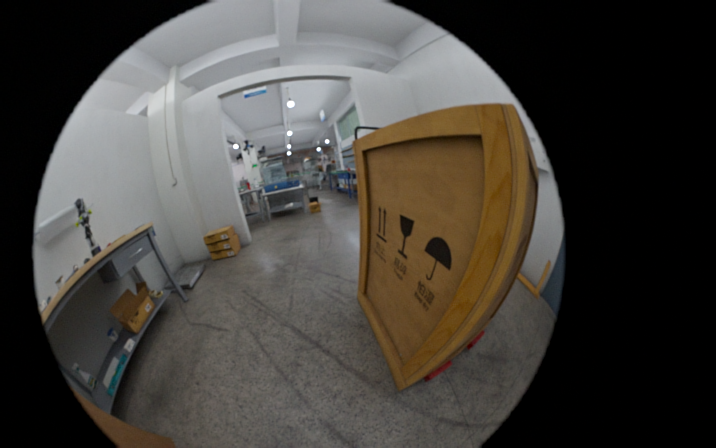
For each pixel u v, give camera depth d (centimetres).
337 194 524.5
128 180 95.7
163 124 108.3
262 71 107.7
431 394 31.3
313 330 87.4
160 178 147.7
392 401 38.1
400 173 36.9
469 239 18.3
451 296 24.5
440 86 55.5
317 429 35.2
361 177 60.9
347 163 518.9
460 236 20.8
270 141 813.1
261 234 265.5
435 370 37.2
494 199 9.4
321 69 110.0
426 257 34.1
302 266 153.9
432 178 25.1
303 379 60.2
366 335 75.9
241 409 45.3
